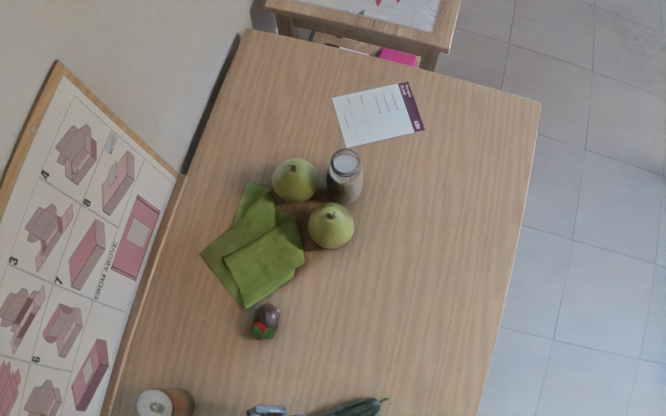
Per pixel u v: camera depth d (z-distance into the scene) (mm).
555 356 1687
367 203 1029
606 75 1977
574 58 1994
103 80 688
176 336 958
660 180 1859
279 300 979
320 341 959
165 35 828
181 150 1042
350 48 1645
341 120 1074
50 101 565
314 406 928
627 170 1867
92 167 659
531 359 1685
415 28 1135
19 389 577
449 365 948
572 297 1741
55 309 633
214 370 943
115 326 762
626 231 1804
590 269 1767
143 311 970
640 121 1925
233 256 990
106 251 717
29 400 596
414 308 976
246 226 1008
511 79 1961
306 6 1150
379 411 926
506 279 991
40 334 610
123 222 742
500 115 1082
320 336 962
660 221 1815
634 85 1969
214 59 1071
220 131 1067
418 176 1044
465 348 956
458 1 1159
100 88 687
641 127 1918
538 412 1637
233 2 1072
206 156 1053
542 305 1734
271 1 1154
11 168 528
